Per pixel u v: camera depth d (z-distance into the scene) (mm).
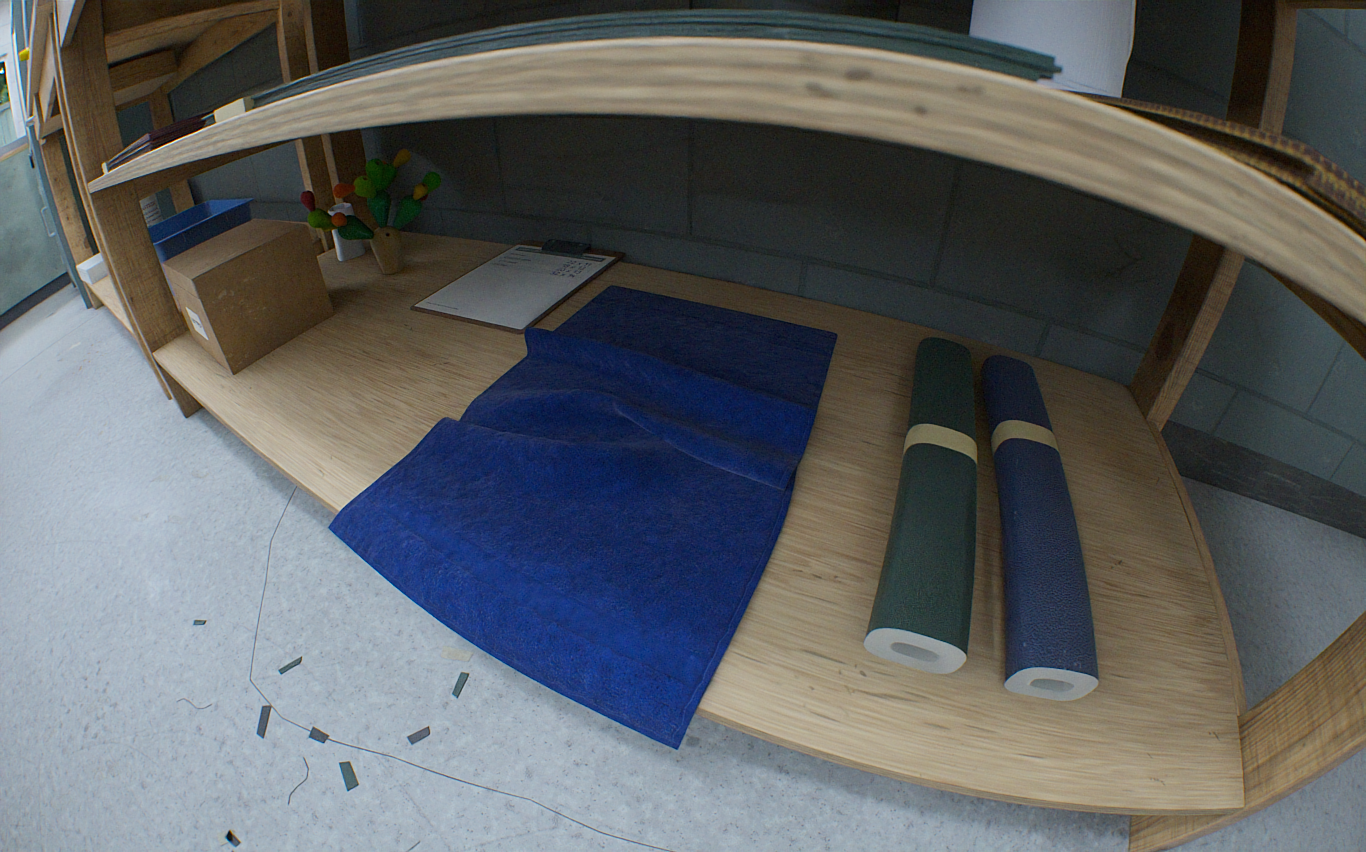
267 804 293
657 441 485
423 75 124
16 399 795
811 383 568
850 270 753
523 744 389
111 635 382
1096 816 264
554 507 421
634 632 328
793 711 281
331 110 147
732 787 359
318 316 706
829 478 451
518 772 367
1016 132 75
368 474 450
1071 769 211
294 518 589
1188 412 568
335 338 671
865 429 507
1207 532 509
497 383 568
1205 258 395
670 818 338
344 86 139
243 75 1111
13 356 1034
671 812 342
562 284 785
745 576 365
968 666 292
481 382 576
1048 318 636
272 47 998
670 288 779
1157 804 165
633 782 365
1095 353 620
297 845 269
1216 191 57
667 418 484
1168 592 302
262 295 607
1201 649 247
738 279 850
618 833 326
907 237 683
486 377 585
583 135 819
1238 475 544
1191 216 63
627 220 879
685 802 349
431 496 427
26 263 1391
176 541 527
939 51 101
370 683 421
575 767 374
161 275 647
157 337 666
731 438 489
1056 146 73
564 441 447
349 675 424
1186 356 439
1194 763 175
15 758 178
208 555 518
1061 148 72
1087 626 260
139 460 652
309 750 350
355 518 400
